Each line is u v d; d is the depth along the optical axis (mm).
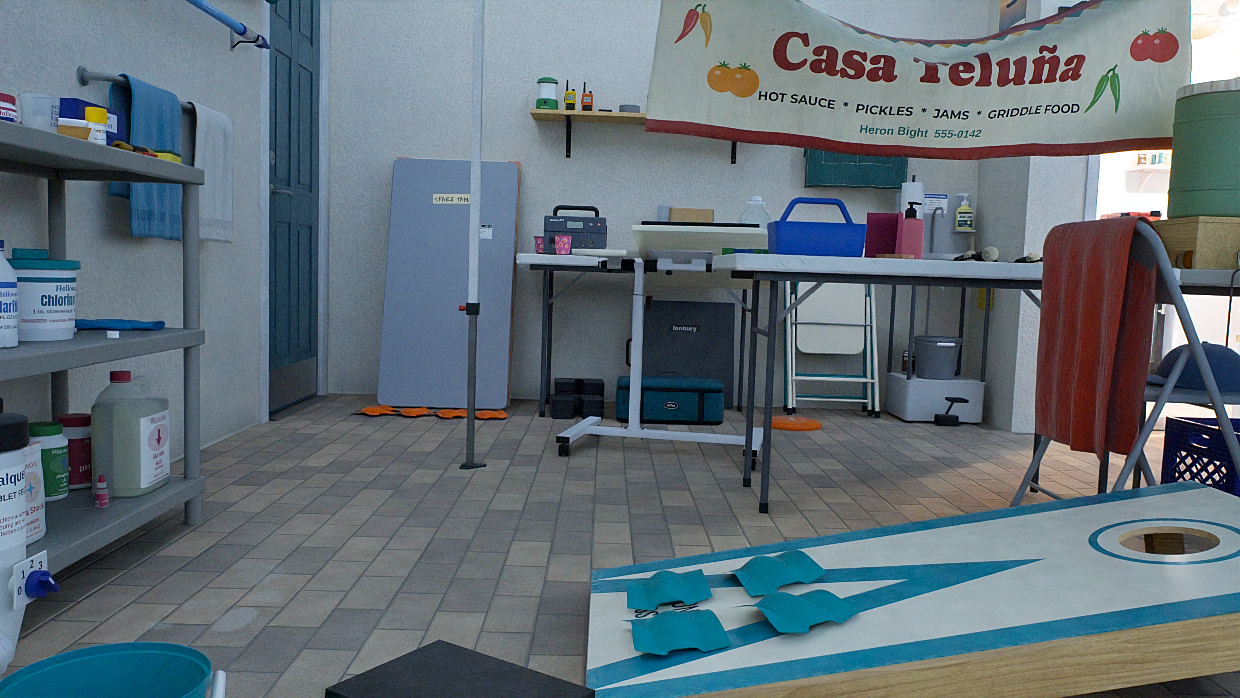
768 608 1511
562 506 2744
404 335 4516
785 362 4757
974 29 4815
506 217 4623
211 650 1660
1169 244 2947
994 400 4586
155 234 2762
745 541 2449
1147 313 2079
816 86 3105
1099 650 1309
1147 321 2077
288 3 4143
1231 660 1314
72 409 2546
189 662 1175
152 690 1190
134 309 2863
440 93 4789
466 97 4793
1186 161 2920
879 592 1570
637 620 1563
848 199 4875
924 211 4802
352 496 2776
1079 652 1309
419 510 2645
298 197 4354
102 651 1180
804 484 3142
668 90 3171
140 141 2650
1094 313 2162
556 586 2054
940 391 4545
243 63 3645
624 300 4897
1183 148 2933
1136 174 7091
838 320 4751
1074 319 2250
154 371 3003
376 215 4835
